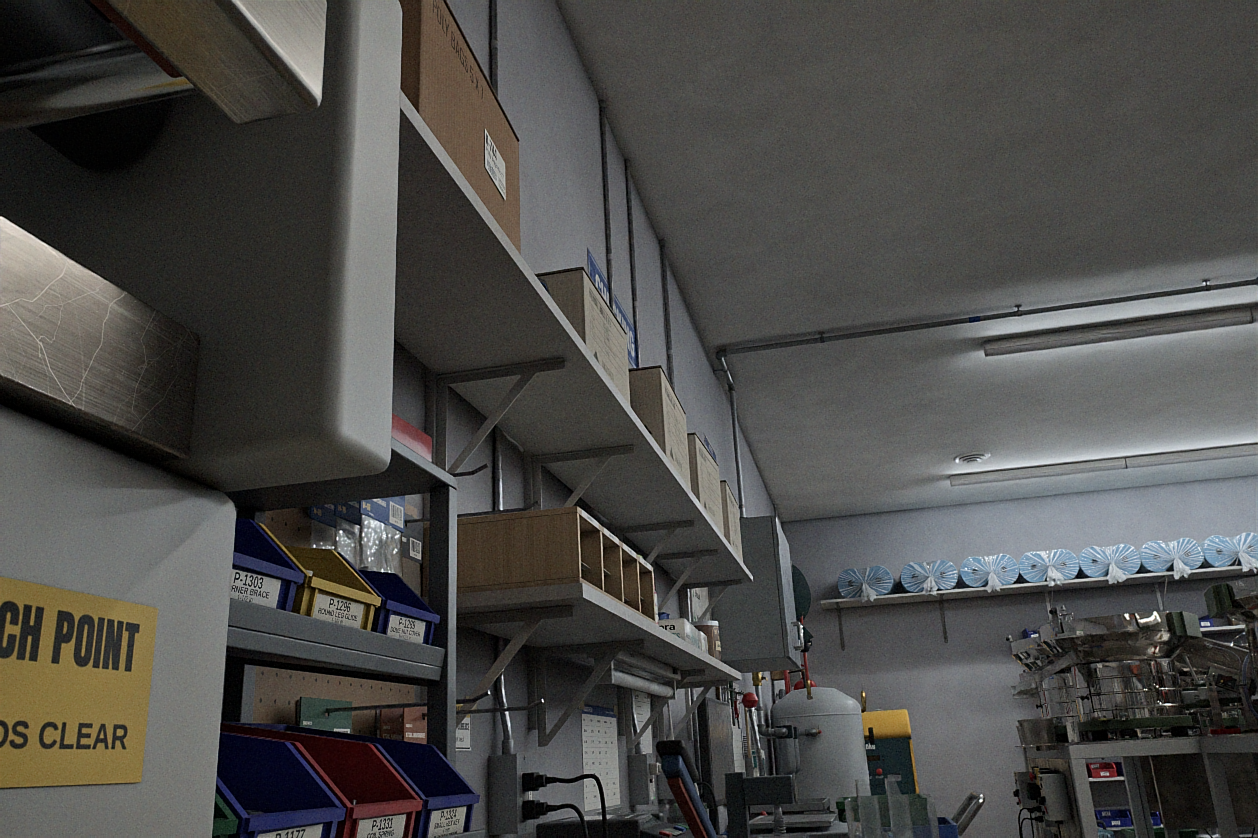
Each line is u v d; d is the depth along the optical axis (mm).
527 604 1359
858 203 3766
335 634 723
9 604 180
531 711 1804
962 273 4365
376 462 241
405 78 979
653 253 3779
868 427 6358
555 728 1793
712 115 3209
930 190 3704
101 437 210
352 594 754
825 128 3306
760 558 4078
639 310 3354
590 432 1835
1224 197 3860
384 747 876
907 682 8160
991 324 4907
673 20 2790
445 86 1049
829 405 5921
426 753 866
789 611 4228
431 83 1007
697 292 4411
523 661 1812
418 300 1292
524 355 1480
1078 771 3880
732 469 5532
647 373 2158
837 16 2807
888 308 4670
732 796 1930
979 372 5526
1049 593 8121
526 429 1801
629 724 2426
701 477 2613
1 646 177
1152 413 6378
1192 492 8107
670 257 4094
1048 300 4675
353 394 231
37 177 264
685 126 3257
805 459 6970
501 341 1428
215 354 234
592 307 1636
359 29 259
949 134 3373
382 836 691
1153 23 2901
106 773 198
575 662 2132
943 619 8239
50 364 190
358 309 239
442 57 1051
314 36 157
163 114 257
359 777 755
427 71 999
